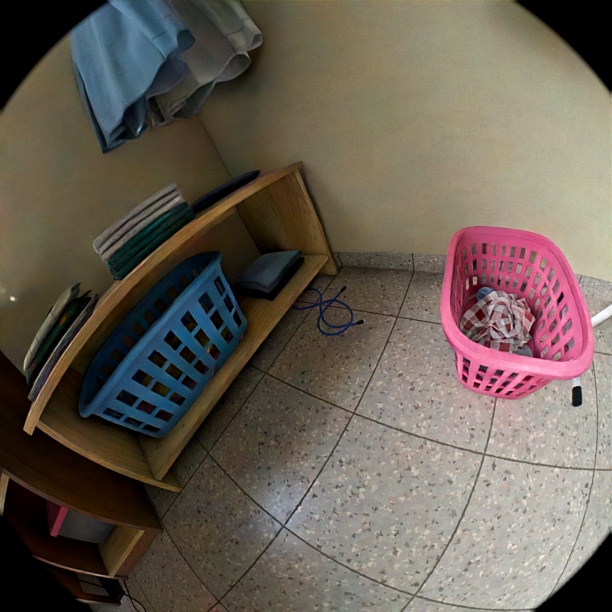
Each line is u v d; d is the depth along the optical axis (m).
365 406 0.456
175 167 0.621
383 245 0.716
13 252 0.209
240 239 0.934
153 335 0.375
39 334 0.200
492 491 0.215
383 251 0.735
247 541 0.291
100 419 0.374
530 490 0.170
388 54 0.253
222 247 0.870
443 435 0.340
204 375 0.526
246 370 0.674
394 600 0.131
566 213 0.262
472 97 0.241
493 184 0.366
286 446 0.449
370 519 0.277
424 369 0.460
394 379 0.475
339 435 0.429
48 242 0.319
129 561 0.195
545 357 0.280
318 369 0.579
